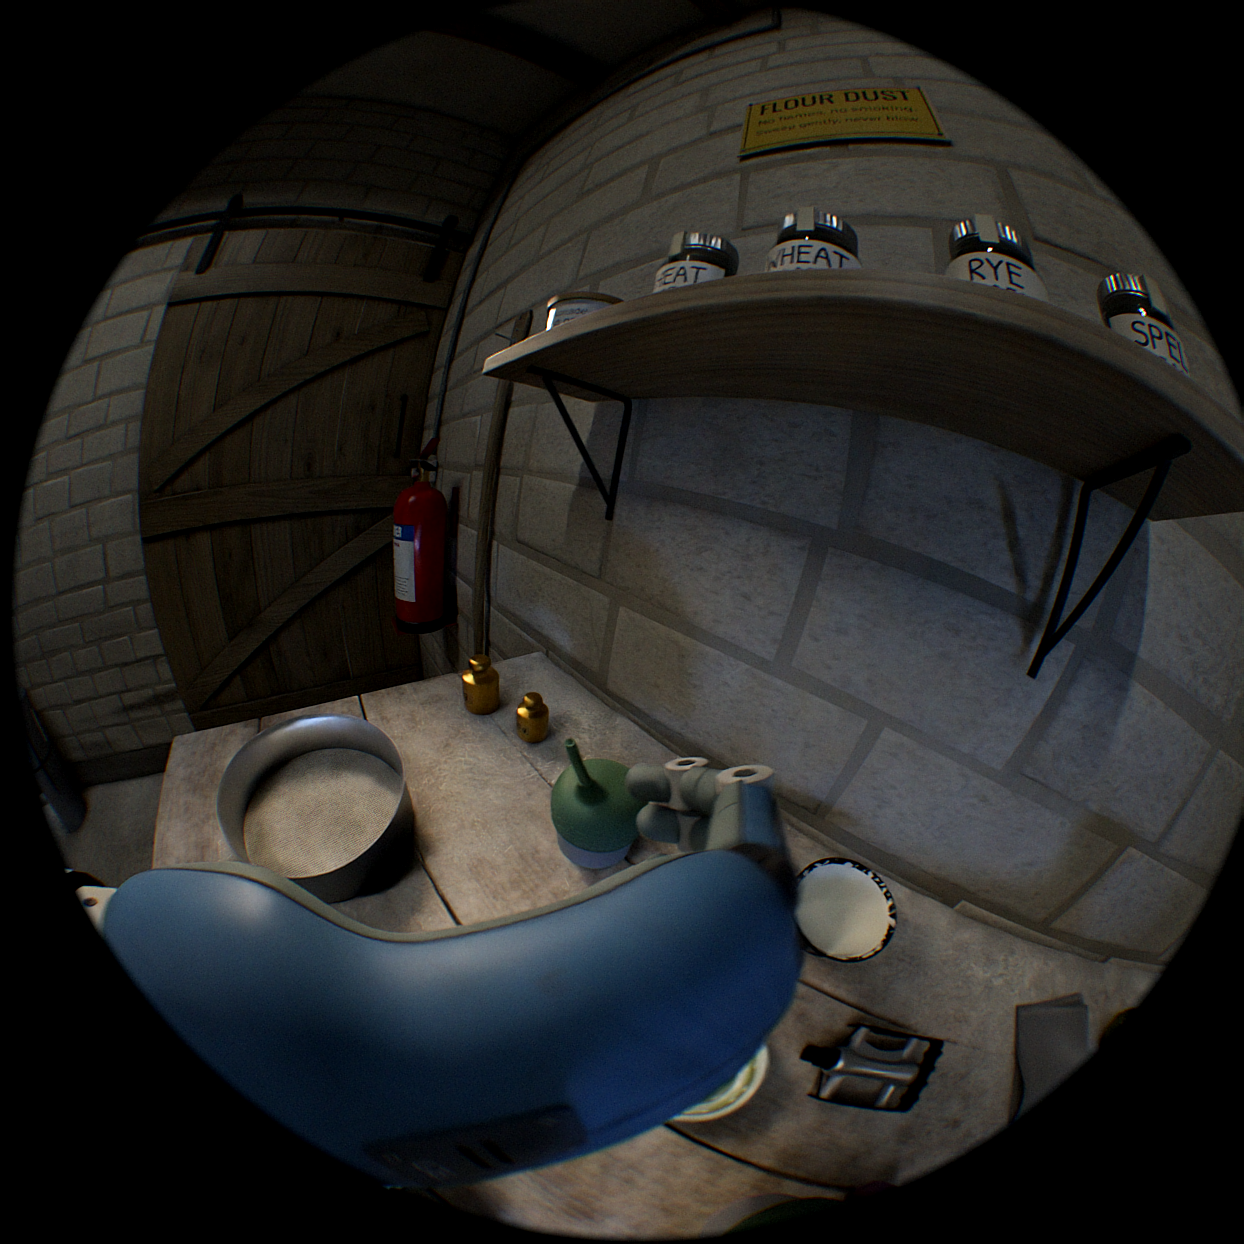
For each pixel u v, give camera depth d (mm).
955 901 204
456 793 304
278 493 734
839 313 112
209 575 598
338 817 218
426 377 984
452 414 850
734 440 332
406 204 514
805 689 326
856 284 93
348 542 1016
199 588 572
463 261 813
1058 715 153
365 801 248
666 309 159
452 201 623
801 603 318
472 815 285
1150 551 75
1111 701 111
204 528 542
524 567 637
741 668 370
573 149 372
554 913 51
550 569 583
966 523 203
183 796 117
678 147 238
